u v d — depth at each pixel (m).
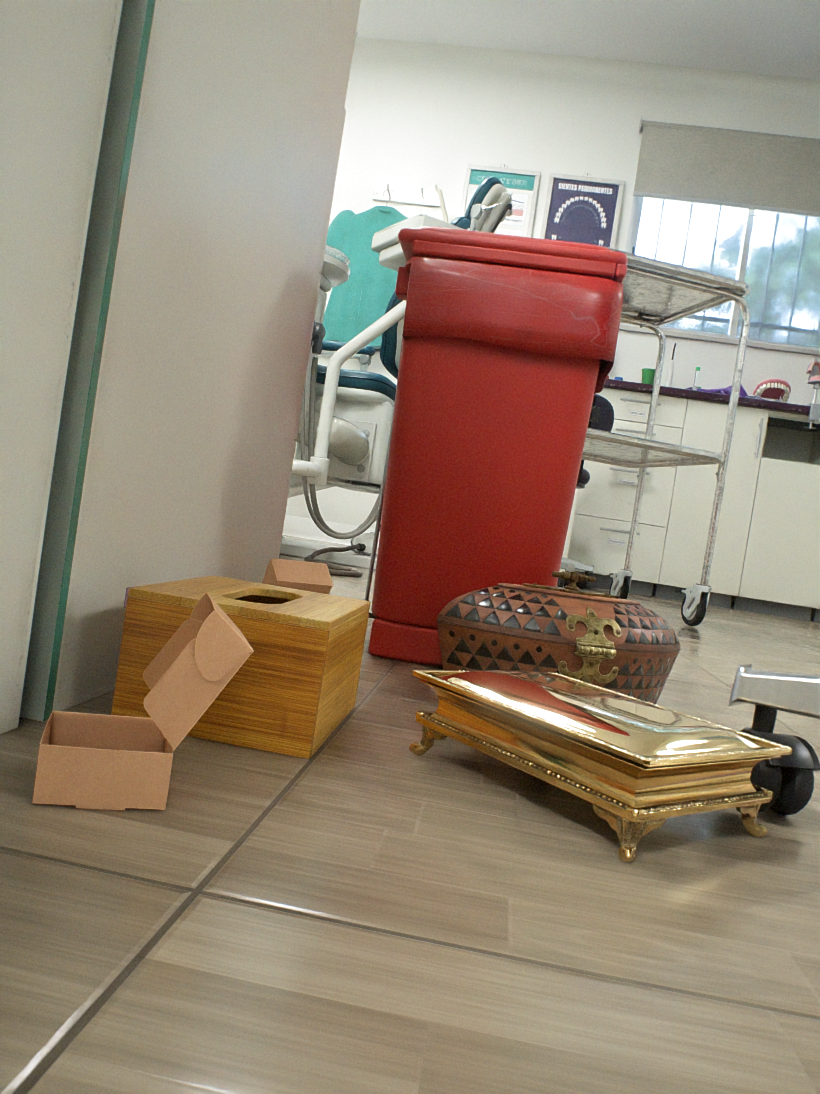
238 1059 0.250
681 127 4.007
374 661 0.979
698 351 4.056
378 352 4.242
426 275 0.970
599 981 0.328
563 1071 0.267
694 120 4.041
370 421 2.702
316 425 2.520
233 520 0.887
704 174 3.996
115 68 0.527
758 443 3.571
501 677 0.599
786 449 3.991
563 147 4.118
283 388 0.992
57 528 0.535
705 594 2.264
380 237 2.379
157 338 0.641
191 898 0.345
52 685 0.543
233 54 0.695
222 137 0.701
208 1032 0.260
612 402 3.679
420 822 0.475
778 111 3.994
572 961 0.341
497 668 0.815
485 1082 0.256
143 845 0.389
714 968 0.352
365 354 3.178
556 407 0.969
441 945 0.338
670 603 3.349
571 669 0.812
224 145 0.707
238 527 0.907
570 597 0.845
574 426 0.971
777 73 3.907
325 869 0.394
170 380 0.677
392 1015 0.285
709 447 3.632
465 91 4.171
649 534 3.668
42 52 0.446
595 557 3.697
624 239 4.090
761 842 0.529
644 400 3.662
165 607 0.571
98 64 0.501
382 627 1.010
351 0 1.013
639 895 0.418
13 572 0.499
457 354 0.980
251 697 0.565
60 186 0.483
